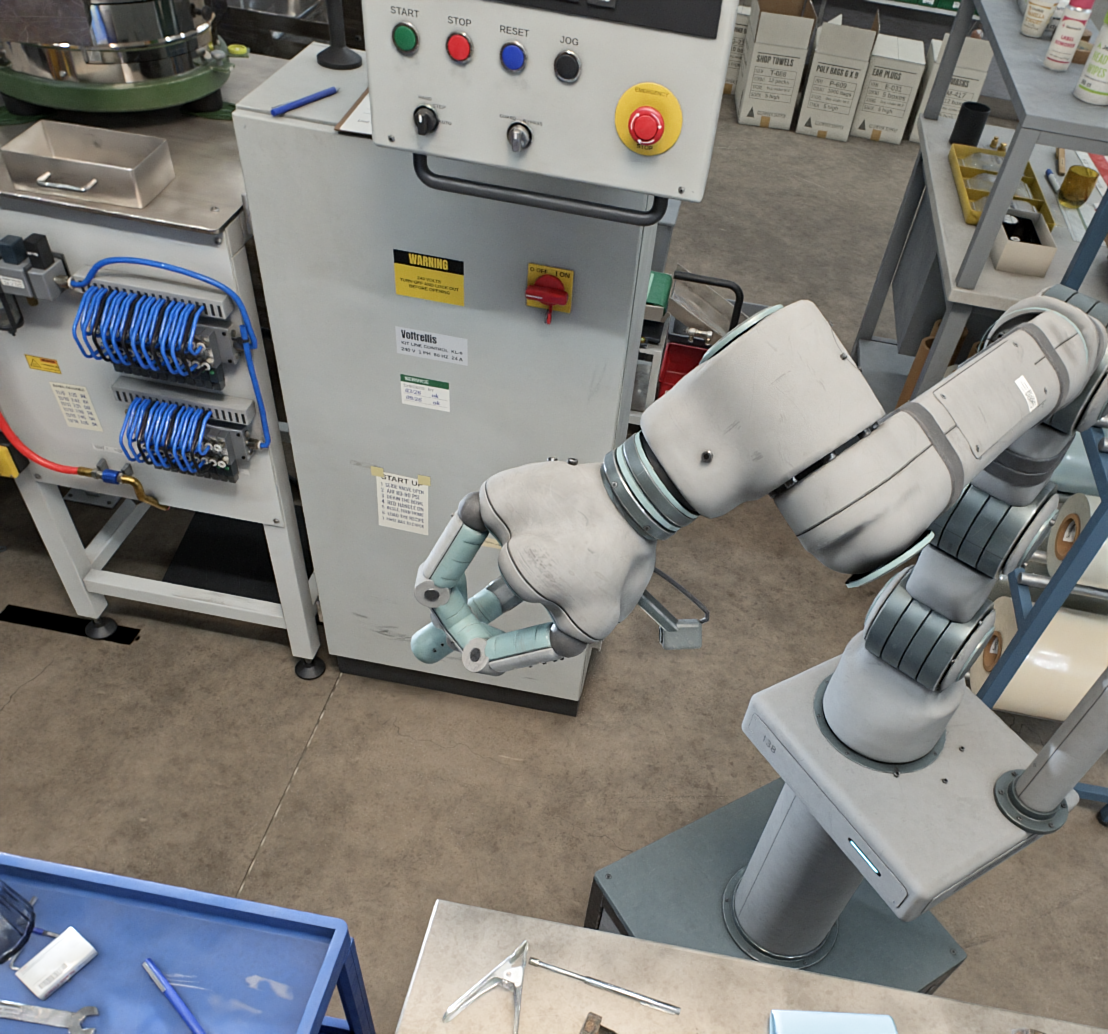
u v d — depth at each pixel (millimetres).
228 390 1679
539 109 1065
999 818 1136
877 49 4912
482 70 1045
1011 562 913
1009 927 2046
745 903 1596
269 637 2356
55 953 957
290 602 2092
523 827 2077
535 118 1073
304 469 1796
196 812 2014
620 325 1476
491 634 601
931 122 2784
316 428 1718
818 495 480
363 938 1872
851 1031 923
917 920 1700
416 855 2004
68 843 1936
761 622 2582
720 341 483
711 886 1699
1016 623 2045
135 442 1804
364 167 1354
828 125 5021
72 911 1005
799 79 4904
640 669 2420
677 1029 934
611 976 962
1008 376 596
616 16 985
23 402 1772
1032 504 887
